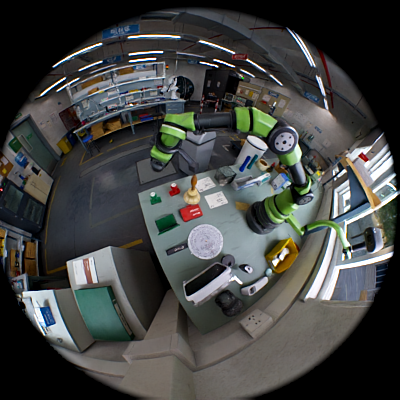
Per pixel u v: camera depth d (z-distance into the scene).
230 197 0.540
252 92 2.114
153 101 1.781
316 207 0.640
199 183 0.557
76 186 1.296
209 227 0.450
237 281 0.350
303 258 0.367
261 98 2.028
